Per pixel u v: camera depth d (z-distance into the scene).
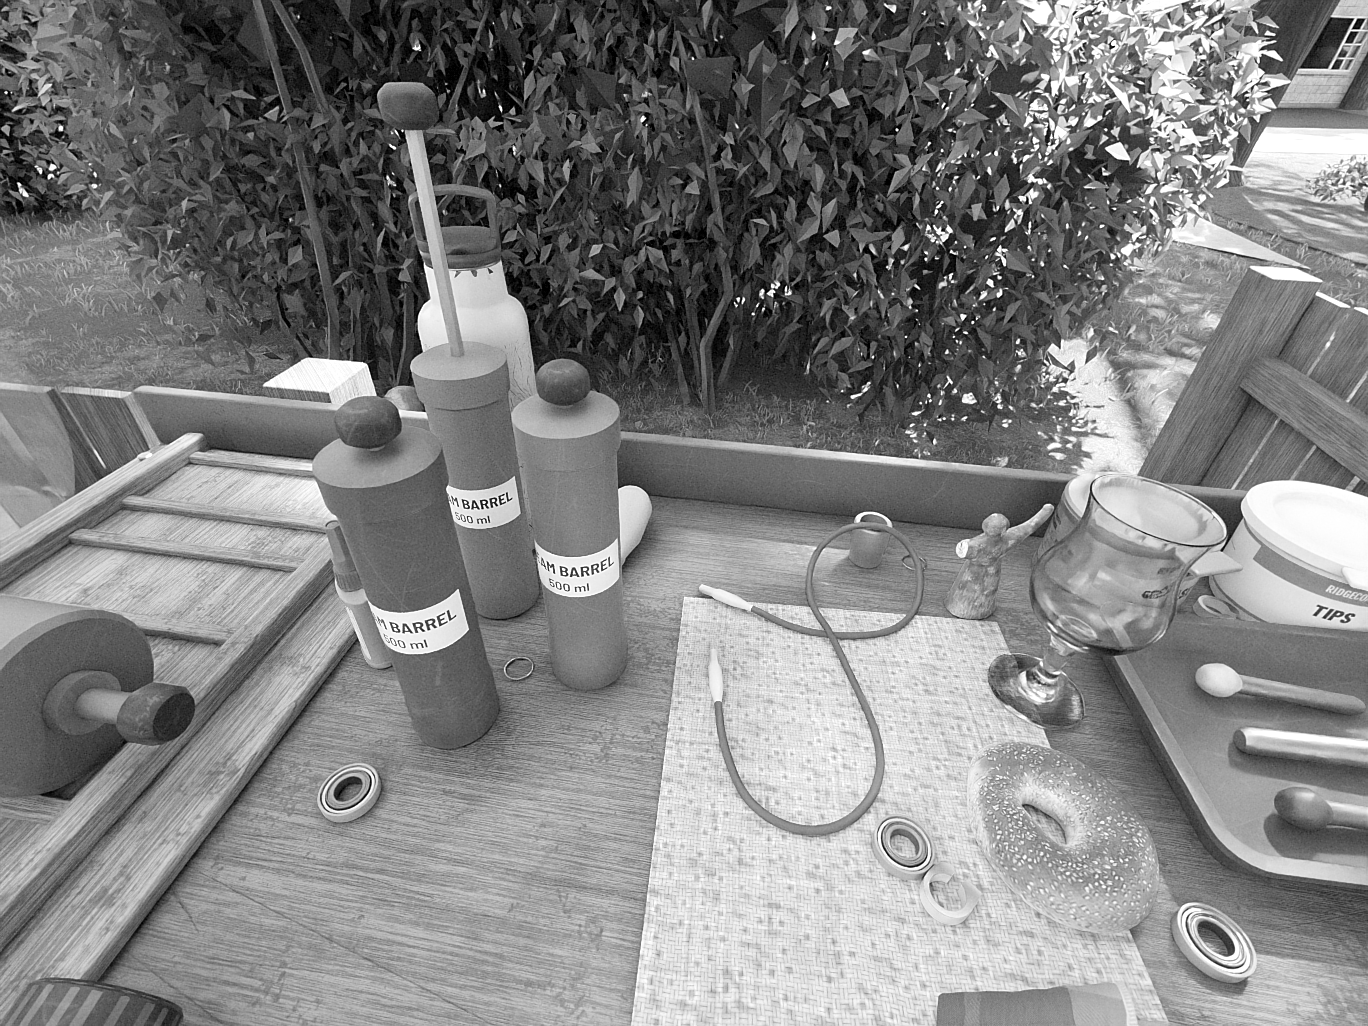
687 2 1.887
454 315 0.349
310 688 0.397
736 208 1.910
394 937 0.295
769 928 0.299
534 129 1.831
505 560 0.430
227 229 2.339
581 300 1.879
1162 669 0.429
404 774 0.361
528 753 0.373
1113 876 0.294
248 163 1.786
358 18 1.944
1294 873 0.297
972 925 0.302
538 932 0.298
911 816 0.344
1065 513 0.470
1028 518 0.539
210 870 0.317
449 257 0.383
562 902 0.308
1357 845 0.335
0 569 0.455
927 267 2.106
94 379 2.447
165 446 0.623
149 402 0.620
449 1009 0.273
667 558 0.518
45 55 2.144
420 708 0.353
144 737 0.309
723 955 0.290
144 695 0.313
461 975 0.283
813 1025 0.270
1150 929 0.304
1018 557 0.527
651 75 1.970
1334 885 0.297
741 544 0.534
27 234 4.105
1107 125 1.596
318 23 2.038
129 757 0.334
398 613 0.306
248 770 0.352
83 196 4.558
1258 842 0.335
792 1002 0.276
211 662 0.386
